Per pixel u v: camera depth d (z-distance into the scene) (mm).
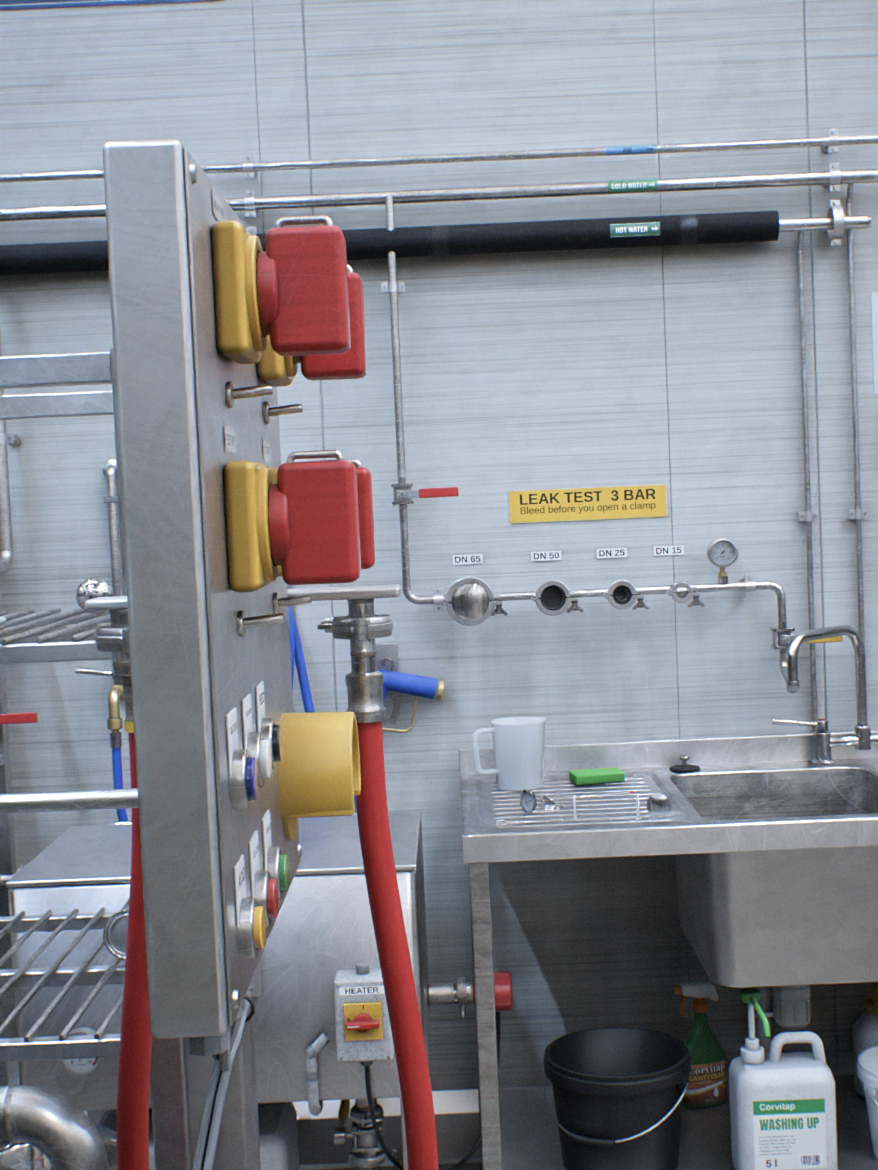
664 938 3635
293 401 3571
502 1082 3654
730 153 3540
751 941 2966
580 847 2907
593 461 3577
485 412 3571
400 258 3553
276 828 953
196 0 3521
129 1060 1167
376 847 1158
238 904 769
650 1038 3248
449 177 3544
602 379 3567
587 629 3597
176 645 730
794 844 2906
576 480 3579
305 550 808
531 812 3106
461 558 3586
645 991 3642
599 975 3640
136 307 722
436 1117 3608
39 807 791
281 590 1038
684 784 3442
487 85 3533
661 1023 3646
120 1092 1172
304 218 803
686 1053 3111
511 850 2907
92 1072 2806
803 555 3588
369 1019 2782
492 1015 2950
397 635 3599
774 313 3558
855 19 3523
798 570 3589
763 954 2968
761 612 3595
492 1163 2966
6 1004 3524
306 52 3530
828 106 3534
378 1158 2981
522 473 3579
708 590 3514
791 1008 3235
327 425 3574
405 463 3578
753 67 3529
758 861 2952
